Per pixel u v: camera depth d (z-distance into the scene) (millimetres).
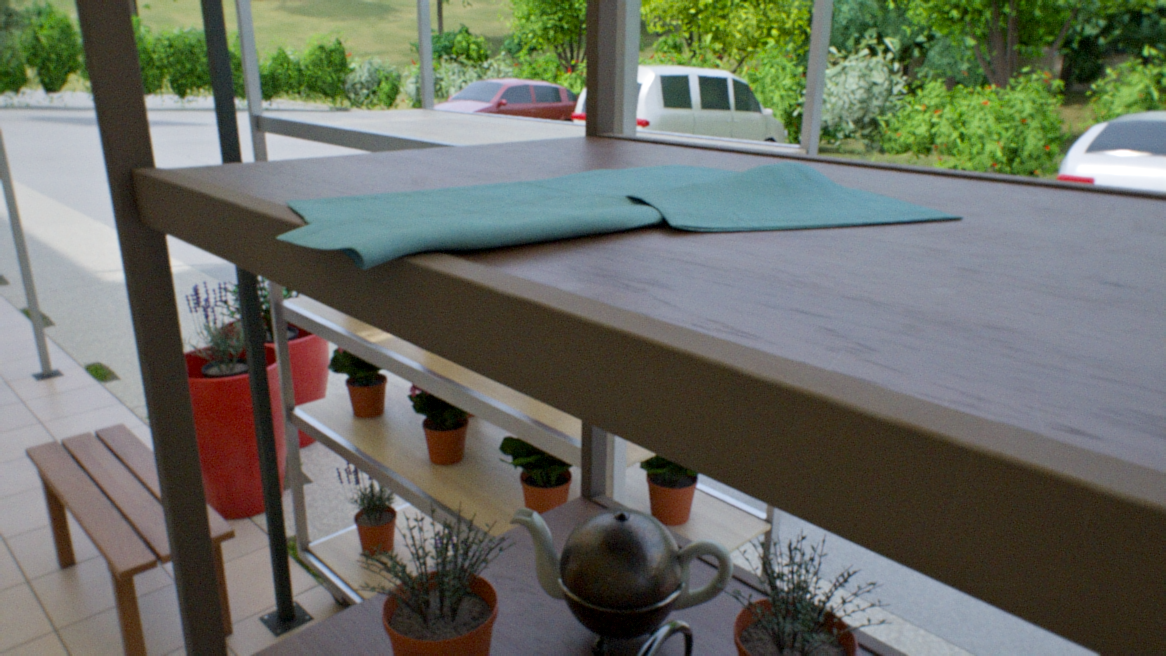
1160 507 190
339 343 2123
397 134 1760
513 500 1983
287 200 566
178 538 766
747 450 272
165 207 626
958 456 221
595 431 1145
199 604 796
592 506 1154
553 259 419
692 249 445
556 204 539
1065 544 206
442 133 1838
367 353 2026
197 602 794
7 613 2600
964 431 225
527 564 1023
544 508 1857
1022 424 240
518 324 346
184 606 788
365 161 763
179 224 612
